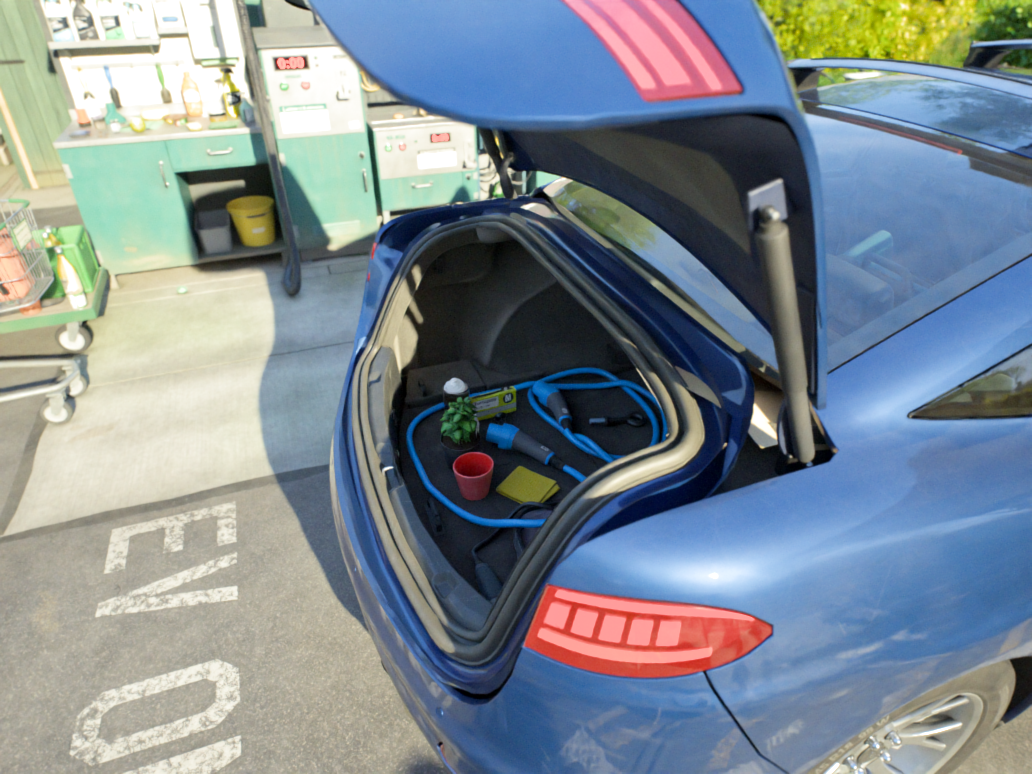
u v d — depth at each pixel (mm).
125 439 2870
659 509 1074
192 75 4167
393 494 1586
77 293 3319
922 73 1711
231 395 3148
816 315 904
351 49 678
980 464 1112
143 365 3373
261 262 4460
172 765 1729
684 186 1196
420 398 2183
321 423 2962
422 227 2128
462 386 1994
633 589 953
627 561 953
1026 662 1454
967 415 1183
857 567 1007
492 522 1673
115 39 3856
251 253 4285
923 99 1832
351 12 730
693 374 1253
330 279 4230
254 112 4243
